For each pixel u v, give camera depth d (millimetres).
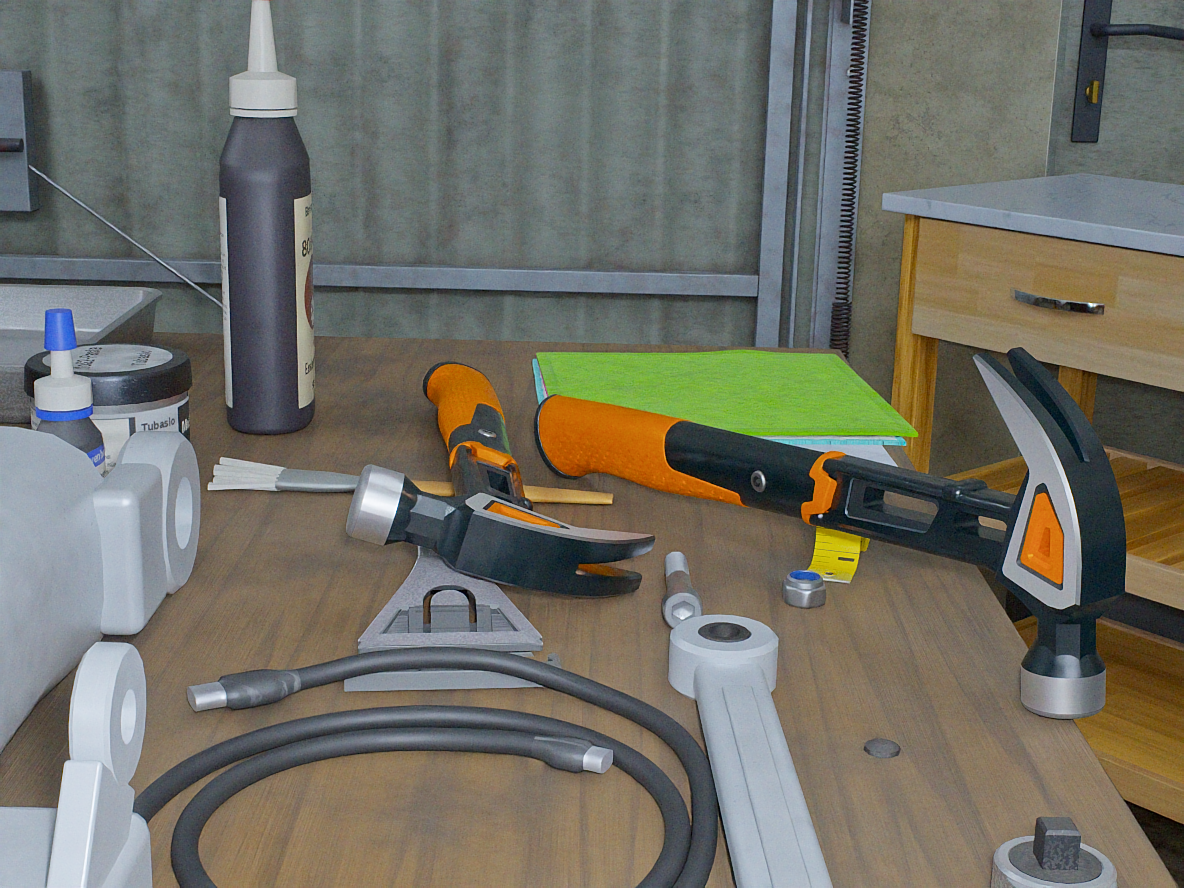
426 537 636
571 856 483
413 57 2468
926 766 544
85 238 2539
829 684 605
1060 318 2094
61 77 2470
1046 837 451
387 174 2513
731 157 2492
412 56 2468
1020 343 2144
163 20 2455
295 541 739
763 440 705
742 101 2471
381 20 2454
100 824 332
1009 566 583
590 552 648
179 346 1103
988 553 598
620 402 964
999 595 2678
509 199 2510
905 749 555
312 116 2491
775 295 2519
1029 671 580
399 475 638
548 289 2518
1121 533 567
